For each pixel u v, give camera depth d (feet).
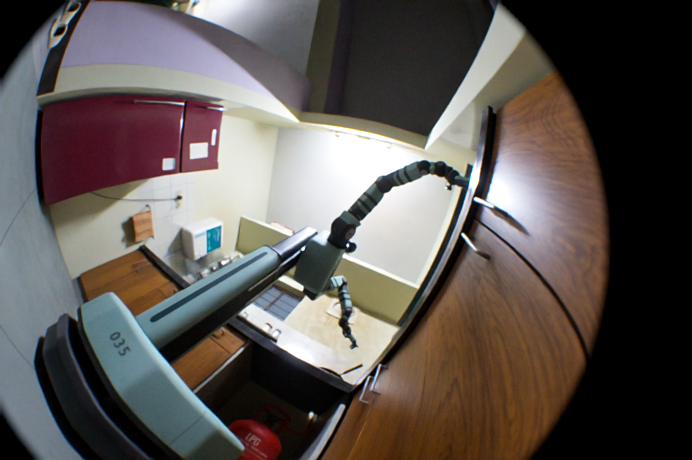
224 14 7.349
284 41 6.956
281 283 8.632
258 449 2.038
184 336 1.599
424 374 1.048
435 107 5.180
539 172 0.346
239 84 3.673
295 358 3.261
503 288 0.593
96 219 3.957
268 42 7.340
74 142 1.749
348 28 4.935
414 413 0.822
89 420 0.346
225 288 1.966
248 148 8.128
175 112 3.180
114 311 0.856
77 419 0.301
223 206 8.314
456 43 2.967
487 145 0.931
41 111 1.021
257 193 9.969
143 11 1.011
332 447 1.663
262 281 2.559
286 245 3.033
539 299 0.295
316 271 3.078
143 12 1.029
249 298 2.479
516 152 0.552
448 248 1.519
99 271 4.131
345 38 5.146
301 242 3.282
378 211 8.111
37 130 1.066
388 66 5.406
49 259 1.675
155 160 3.335
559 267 0.206
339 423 3.347
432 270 4.524
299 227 10.515
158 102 2.664
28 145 0.786
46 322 0.802
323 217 9.618
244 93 3.931
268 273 2.582
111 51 1.197
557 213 0.233
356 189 8.319
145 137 2.919
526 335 0.305
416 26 3.569
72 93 1.177
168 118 3.125
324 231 3.478
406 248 7.900
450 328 1.034
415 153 6.069
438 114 5.237
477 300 0.827
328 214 9.429
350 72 6.362
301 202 9.974
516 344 0.345
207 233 7.145
